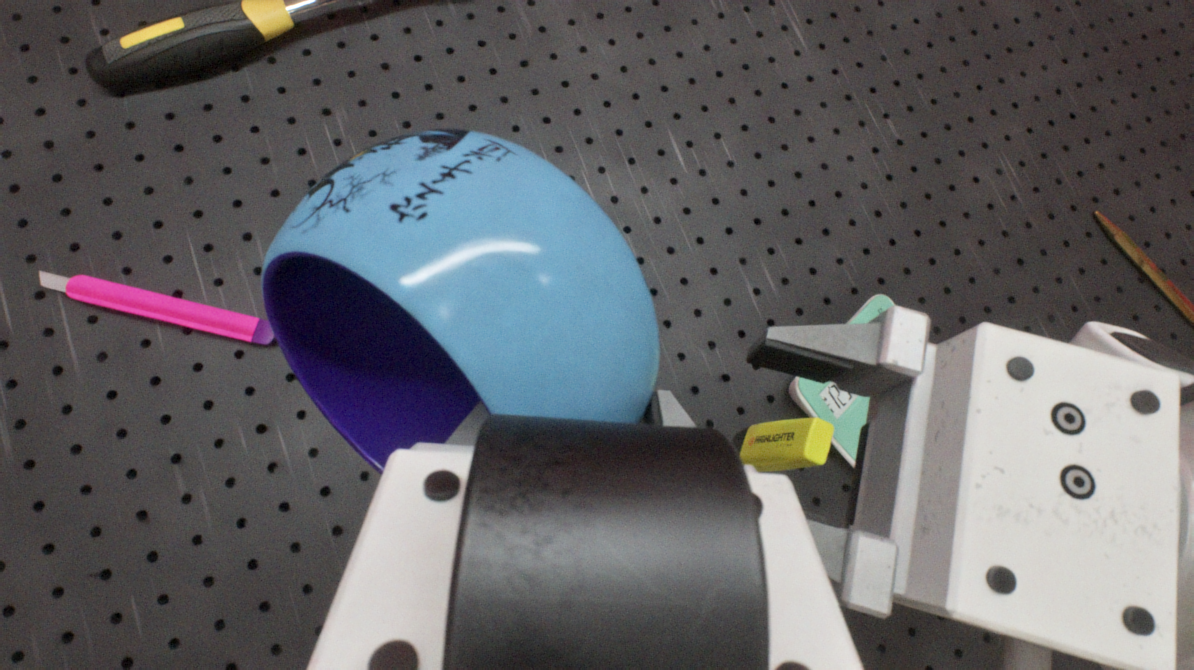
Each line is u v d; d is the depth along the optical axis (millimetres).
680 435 87
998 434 147
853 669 81
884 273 476
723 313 448
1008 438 147
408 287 120
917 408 170
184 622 354
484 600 67
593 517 72
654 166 469
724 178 475
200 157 419
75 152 407
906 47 532
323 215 132
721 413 430
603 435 85
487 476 75
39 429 366
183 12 411
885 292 472
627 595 68
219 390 386
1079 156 532
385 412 200
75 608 348
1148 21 583
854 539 155
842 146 498
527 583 68
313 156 431
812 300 461
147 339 388
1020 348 153
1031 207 512
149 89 425
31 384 371
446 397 215
